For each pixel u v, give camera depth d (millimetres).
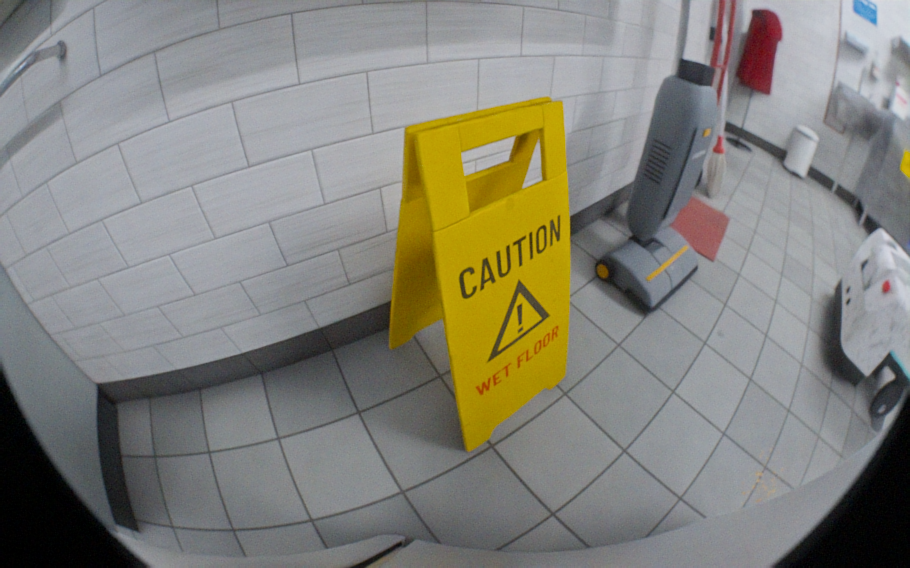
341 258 543
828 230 870
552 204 394
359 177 494
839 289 470
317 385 549
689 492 264
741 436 323
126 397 305
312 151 429
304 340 575
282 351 552
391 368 611
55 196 164
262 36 317
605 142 879
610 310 739
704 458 321
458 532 291
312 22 346
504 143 642
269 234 441
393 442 457
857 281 348
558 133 374
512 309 393
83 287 223
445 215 296
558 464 407
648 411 472
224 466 309
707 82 567
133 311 310
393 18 405
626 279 766
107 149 226
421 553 177
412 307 544
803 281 658
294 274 498
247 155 373
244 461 340
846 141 1027
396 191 547
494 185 430
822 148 1278
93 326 242
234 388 488
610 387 546
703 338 604
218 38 282
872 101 674
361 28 387
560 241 425
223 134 340
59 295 174
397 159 519
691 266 788
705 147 644
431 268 481
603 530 255
